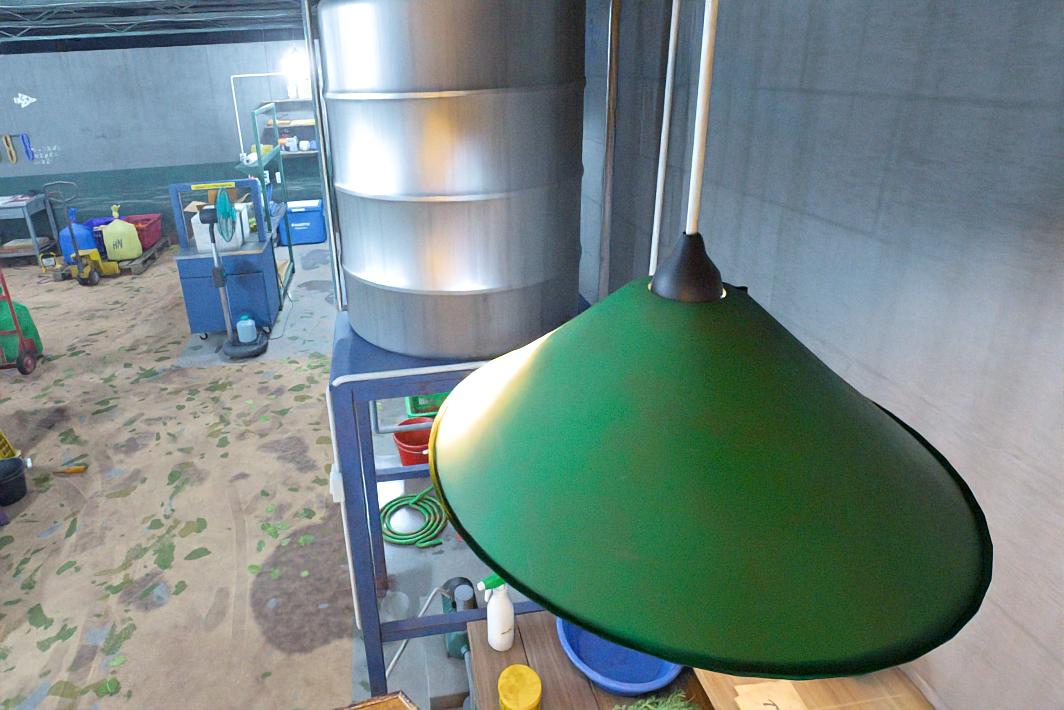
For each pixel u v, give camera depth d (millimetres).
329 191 1678
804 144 987
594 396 309
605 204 1719
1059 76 612
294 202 8037
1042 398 655
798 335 1042
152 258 7577
